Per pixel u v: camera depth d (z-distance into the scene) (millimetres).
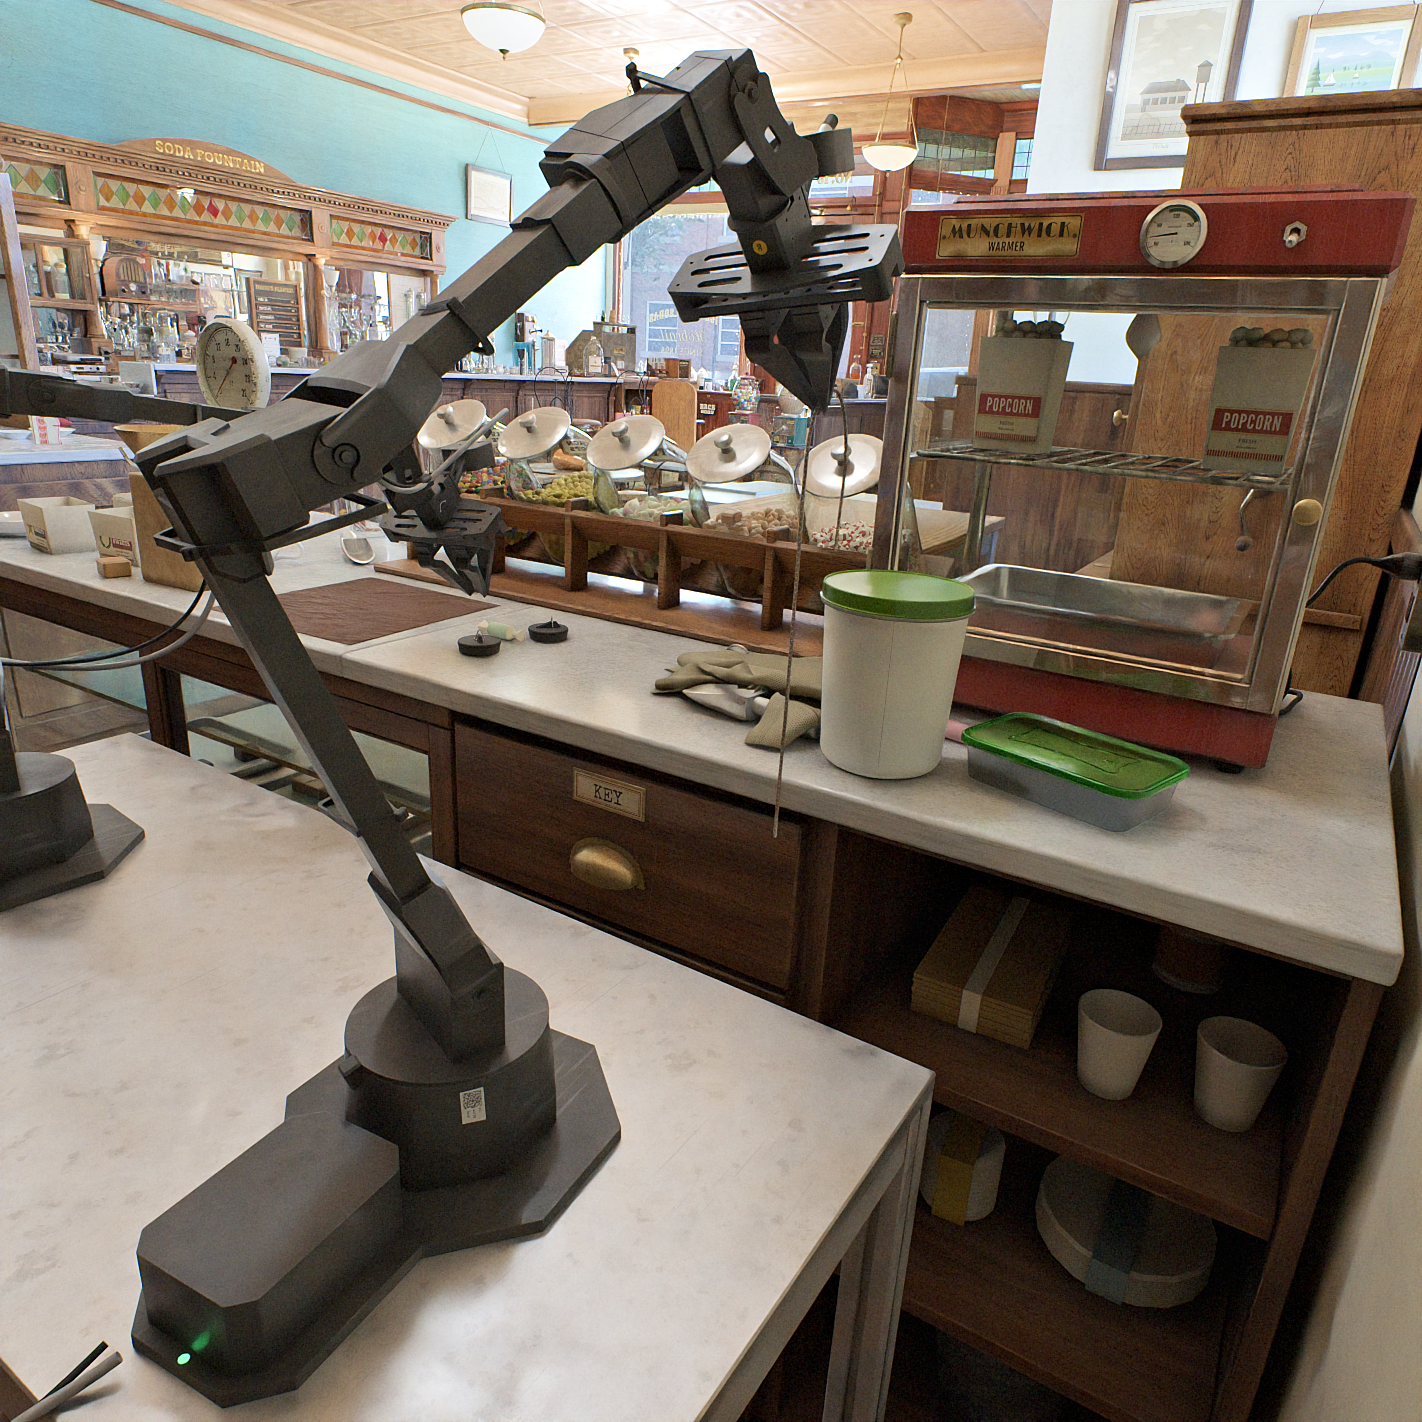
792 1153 640
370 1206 524
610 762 1005
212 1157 611
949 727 974
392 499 1052
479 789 1097
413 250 9973
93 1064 682
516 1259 554
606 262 12496
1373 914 694
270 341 6173
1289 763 972
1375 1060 791
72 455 2732
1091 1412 1160
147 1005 745
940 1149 1084
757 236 604
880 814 827
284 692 483
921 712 846
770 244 605
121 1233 556
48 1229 556
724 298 652
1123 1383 930
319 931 852
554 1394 483
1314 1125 741
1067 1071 949
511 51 5374
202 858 960
